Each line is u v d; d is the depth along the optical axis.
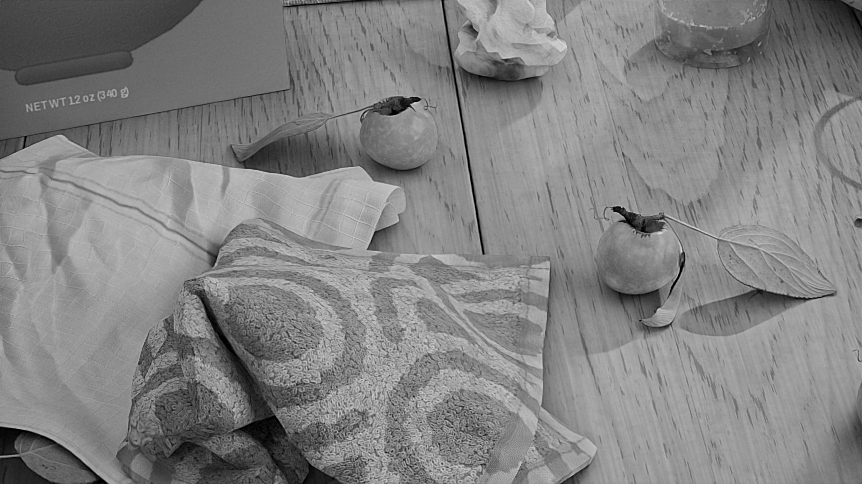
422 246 0.827
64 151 0.895
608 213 0.841
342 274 0.719
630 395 0.742
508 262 0.806
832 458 0.708
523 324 0.772
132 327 0.771
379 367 0.687
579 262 0.813
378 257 0.809
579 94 0.923
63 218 0.795
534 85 0.931
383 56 0.959
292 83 0.941
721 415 0.730
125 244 0.792
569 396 0.742
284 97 0.931
